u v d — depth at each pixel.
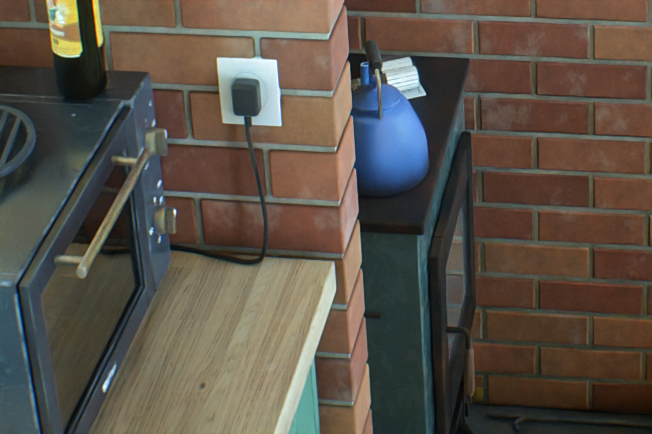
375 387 2.757
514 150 3.238
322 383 2.304
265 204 2.180
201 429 1.927
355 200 2.280
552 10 3.115
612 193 3.244
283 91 2.144
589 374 3.412
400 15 3.169
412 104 2.933
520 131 3.225
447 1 3.141
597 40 3.126
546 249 3.313
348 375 2.293
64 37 1.983
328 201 2.197
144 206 2.078
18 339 1.726
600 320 3.358
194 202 2.226
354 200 2.273
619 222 3.267
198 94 2.158
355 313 2.299
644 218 3.259
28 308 1.713
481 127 3.232
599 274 3.317
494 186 3.276
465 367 2.820
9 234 1.778
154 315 2.121
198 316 2.117
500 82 3.189
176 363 2.035
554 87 3.175
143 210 2.067
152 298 2.108
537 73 3.169
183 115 2.174
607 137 3.205
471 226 3.088
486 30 3.151
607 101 3.176
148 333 2.088
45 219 1.802
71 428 1.841
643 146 3.196
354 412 2.316
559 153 3.228
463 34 3.161
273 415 1.947
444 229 2.781
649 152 3.204
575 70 3.155
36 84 2.067
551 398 3.447
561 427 3.402
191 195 2.224
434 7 3.149
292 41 2.110
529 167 3.248
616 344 3.374
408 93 2.965
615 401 3.428
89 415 1.887
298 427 2.198
